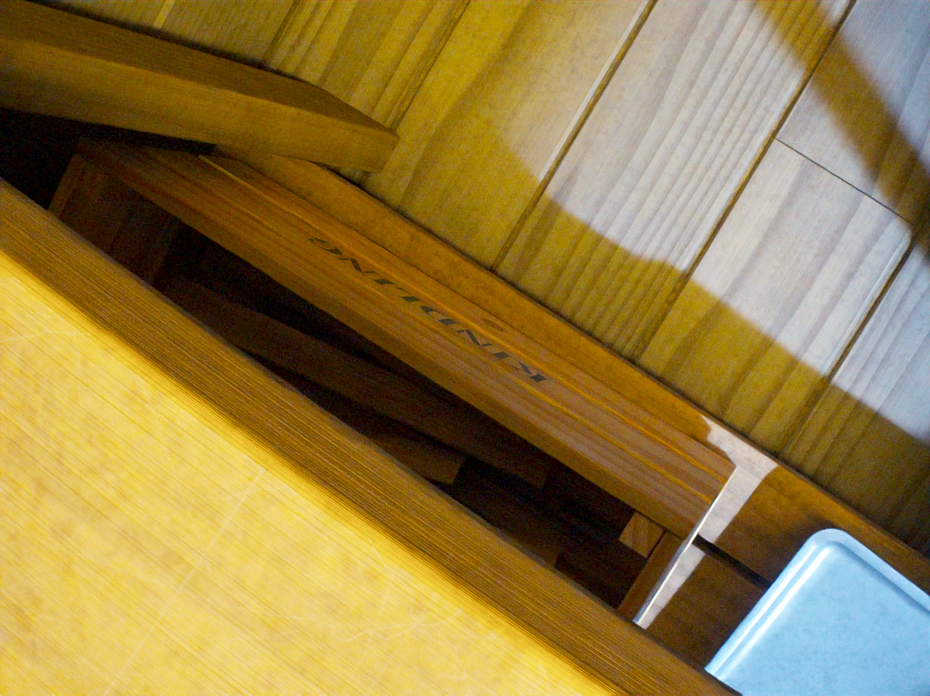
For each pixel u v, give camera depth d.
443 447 0.904
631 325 1.076
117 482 0.238
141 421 0.236
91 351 0.238
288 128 0.925
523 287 1.101
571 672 0.215
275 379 0.361
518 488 0.912
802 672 0.919
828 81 1.015
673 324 1.066
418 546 0.227
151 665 0.239
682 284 1.065
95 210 0.841
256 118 0.875
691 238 1.057
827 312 1.028
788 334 1.038
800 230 1.030
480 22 1.098
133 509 0.238
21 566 0.246
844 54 1.010
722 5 1.036
